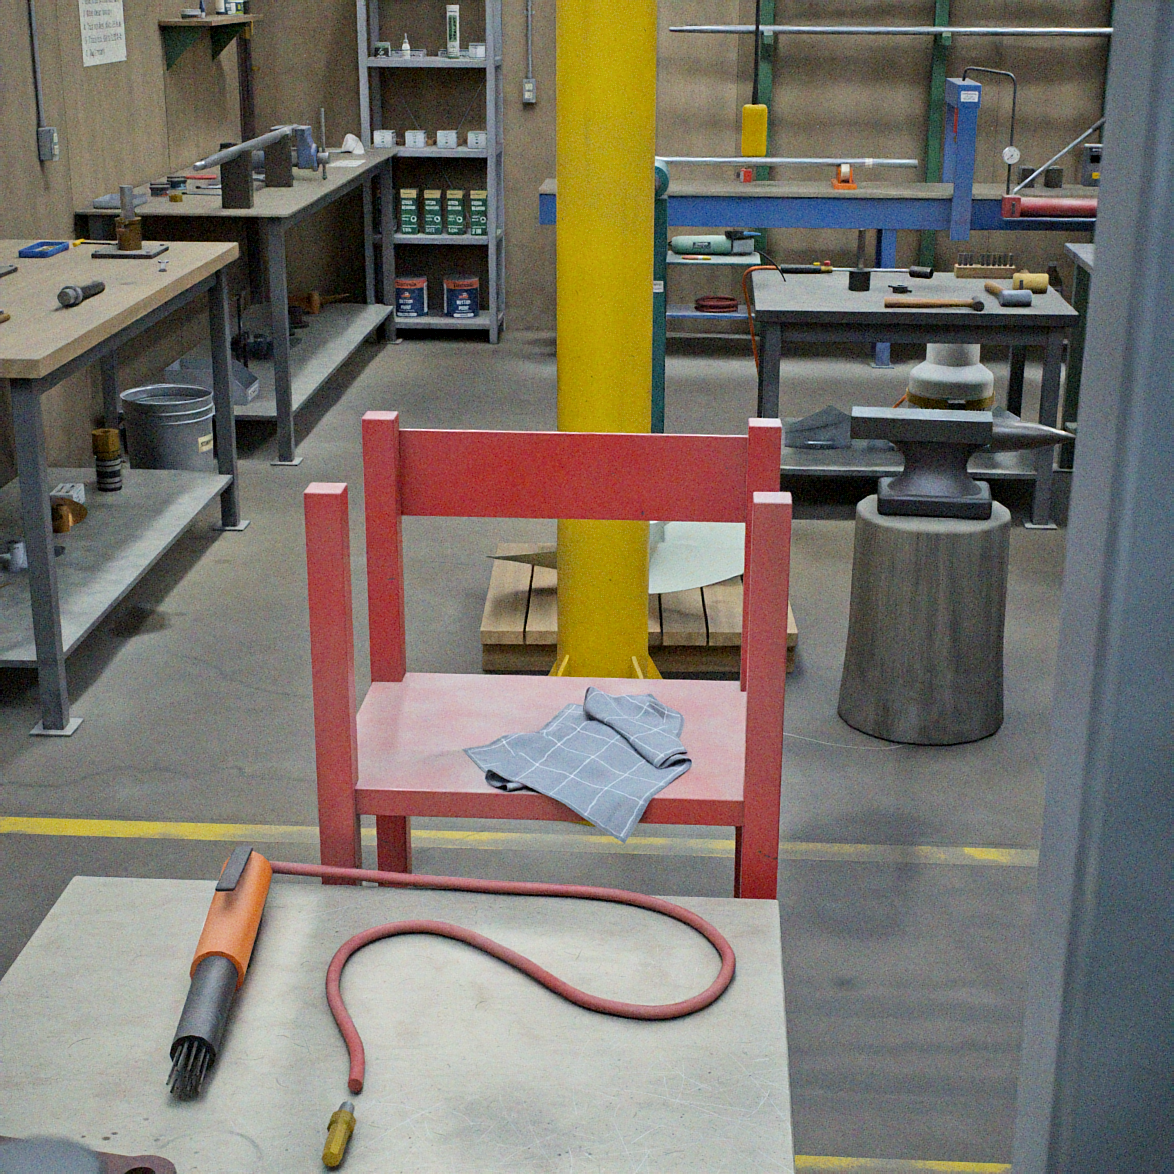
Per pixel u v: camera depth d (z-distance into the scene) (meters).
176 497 5.692
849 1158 2.855
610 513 2.107
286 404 6.708
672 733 1.981
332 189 7.199
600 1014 1.626
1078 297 6.539
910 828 3.947
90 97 6.670
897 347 8.898
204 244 5.750
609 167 3.709
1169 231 0.221
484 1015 1.624
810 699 4.637
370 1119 1.477
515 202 9.069
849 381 8.169
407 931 1.756
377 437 2.062
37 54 6.088
